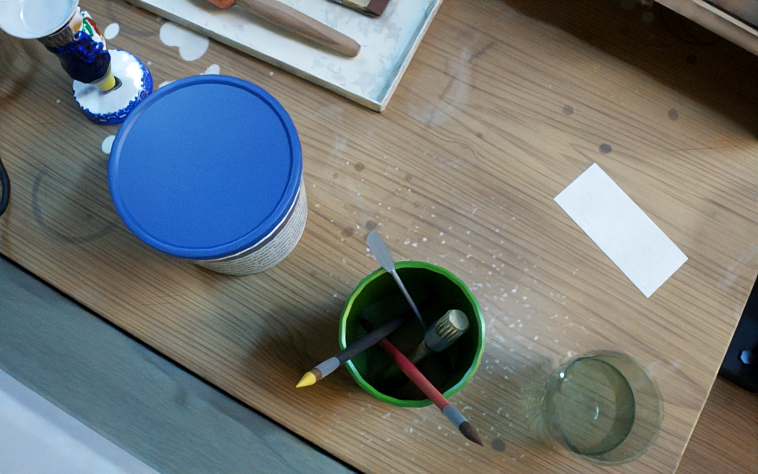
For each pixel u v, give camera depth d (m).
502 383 0.476
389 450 0.464
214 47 0.540
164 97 0.405
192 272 0.494
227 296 0.489
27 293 0.416
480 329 0.375
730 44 0.546
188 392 0.407
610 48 0.543
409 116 0.526
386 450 0.464
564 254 0.500
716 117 0.529
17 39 0.542
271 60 0.527
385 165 0.516
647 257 0.499
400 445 0.465
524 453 0.464
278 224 0.393
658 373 0.478
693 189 0.513
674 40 0.546
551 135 0.523
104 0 0.551
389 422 0.468
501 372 0.478
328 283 0.493
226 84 0.408
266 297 0.490
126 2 0.551
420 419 0.469
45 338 0.318
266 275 0.494
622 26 0.549
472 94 0.531
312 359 0.479
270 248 0.436
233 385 0.474
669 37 0.547
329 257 0.497
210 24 0.543
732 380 0.646
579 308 0.490
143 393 0.327
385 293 0.469
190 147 0.397
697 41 0.546
